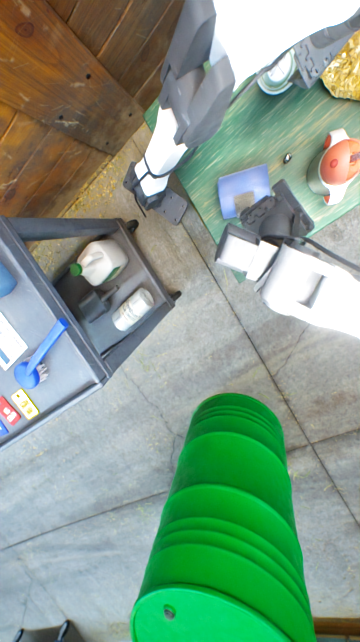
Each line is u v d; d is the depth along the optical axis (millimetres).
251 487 983
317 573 1762
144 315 1278
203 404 1548
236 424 1273
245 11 288
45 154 986
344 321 294
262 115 610
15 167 946
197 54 323
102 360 677
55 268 1556
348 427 1377
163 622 814
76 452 2055
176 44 320
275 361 1370
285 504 1023
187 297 1389
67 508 2336
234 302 1329
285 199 405
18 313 683
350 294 285
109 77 854
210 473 1040
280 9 287
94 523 2297
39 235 713
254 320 1331
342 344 1251
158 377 1606
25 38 625
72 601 2833
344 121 575
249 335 1364
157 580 793
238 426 1261
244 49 294
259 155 636
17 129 824
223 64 293
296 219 408
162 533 943
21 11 584
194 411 1598
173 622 798
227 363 1450
